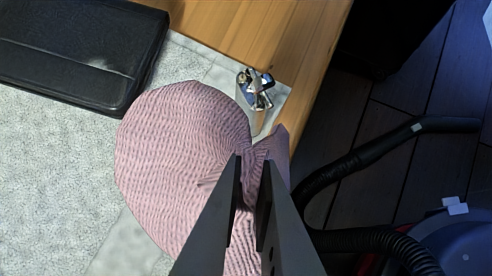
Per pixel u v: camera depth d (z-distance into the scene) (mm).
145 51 318
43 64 307
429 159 935
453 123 930
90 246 296
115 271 292
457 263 549
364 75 992
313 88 351
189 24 363
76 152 317
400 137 906
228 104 171
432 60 1017
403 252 553
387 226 803
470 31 1051
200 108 171
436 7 689
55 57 309
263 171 144
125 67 310
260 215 130
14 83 311
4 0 322
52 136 320
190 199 162
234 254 158
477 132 963
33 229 298
